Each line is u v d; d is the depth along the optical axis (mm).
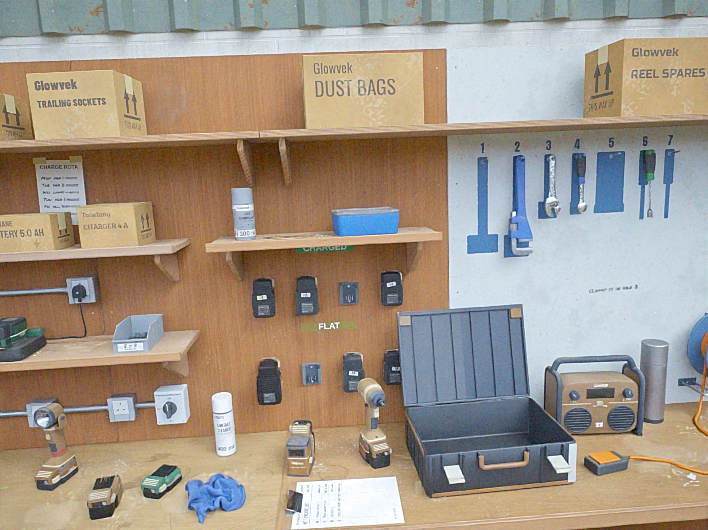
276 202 1777
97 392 1851
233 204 1631
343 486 1556
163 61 1679
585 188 1835
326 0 1693
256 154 1746
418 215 1814
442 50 1726
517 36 1753
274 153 1749
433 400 1786
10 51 1664
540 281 1883
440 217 1820
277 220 1787
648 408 1852
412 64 1497
